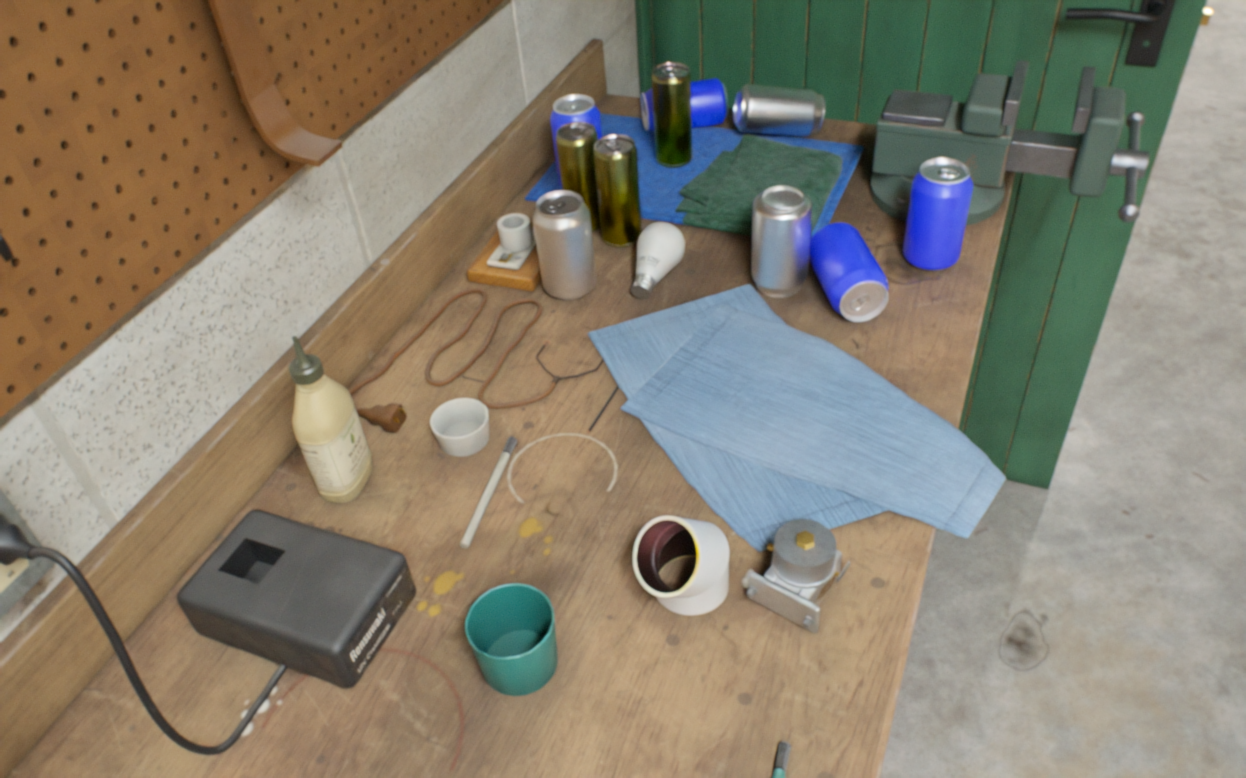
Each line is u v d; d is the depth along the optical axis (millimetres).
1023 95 1575
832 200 1309
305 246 1020
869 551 884
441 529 941
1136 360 2357
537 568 898
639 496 953
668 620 846
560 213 1123
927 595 1910
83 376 798
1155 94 1493
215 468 930
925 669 1793
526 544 920
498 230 1230
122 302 786
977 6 1518
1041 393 1923
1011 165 1230
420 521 950
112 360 821
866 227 1265
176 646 864
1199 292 2528
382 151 1107
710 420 1015
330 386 915
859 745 750
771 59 1713
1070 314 1788
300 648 793
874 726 761
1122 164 1181
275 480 1006
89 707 825
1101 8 1397
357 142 1062
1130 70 1486
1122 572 1916
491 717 790
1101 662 1777
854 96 1693
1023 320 1836
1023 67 1203
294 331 1032
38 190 698
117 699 828
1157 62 1464
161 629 878
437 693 810
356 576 830
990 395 1976
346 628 793
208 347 921
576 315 1173
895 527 902
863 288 1089
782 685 792
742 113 1400
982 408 2005
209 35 812
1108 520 2011
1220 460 2108
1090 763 1642
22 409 751
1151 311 2486
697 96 1437
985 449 2070
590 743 768
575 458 998
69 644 812
